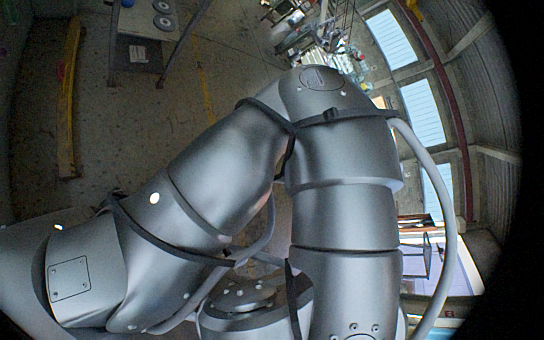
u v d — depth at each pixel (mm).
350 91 80
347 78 89
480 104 2449
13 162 495
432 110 4358
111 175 882
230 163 78
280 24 4207
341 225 53
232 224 76
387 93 5741
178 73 1413
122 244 64
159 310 57
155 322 62
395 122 69
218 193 73
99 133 885
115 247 69
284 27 4393
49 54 698
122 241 65
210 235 70
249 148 82
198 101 1491
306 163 73
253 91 2143
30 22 563
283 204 1962
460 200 3425
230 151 81
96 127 878
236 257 78
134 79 1120
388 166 55
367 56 6095
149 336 185
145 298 52
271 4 2890
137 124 1072
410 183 5263
